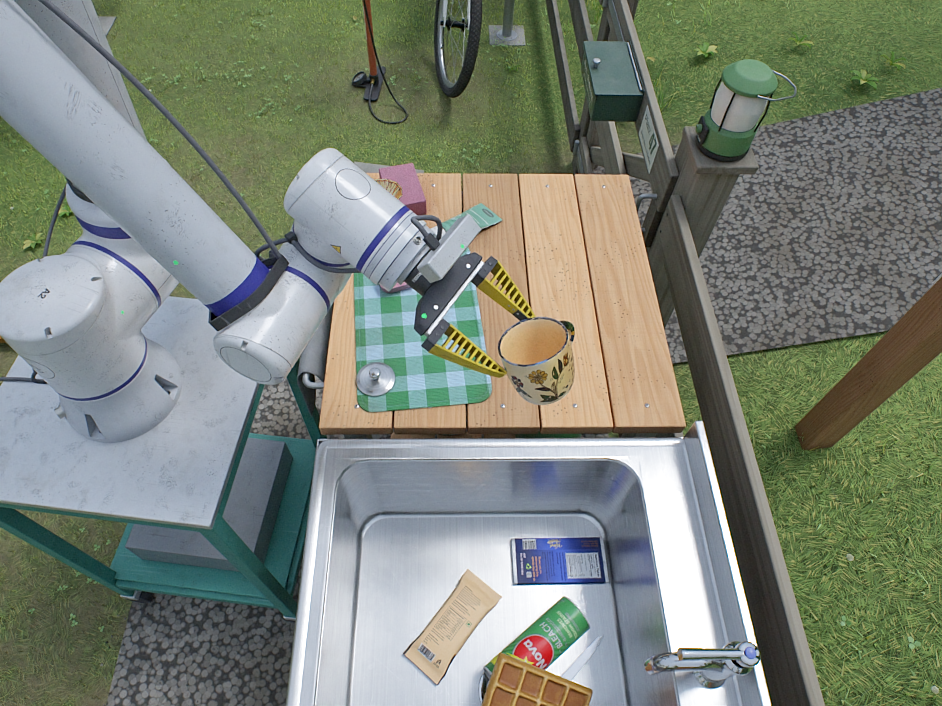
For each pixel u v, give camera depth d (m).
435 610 1.122
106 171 0.647
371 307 1.209
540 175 1.425
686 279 1.365
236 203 2.557
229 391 1.158
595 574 1.153
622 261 1.290
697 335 1.305
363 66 3.087
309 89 2.971
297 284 0.816
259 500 1.552
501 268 0.846
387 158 2.723
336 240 0.775
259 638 1.674
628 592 1.064
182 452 1.090
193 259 0.719
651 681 0.950
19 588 1.729
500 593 1.140
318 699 0.859
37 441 1.095
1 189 2.576
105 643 1.659
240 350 0.772
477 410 1.096
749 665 0.752
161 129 2.800
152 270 1.012
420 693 1.050
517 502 1.181
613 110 1.735
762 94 1.190
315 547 0.959
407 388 1.113
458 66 3.102
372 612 1.118
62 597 1.719
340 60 3.110
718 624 0.910
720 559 0.925
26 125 0.610
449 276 0.809
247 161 2.695
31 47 0.589
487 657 1.082
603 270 1.276
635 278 1.266
